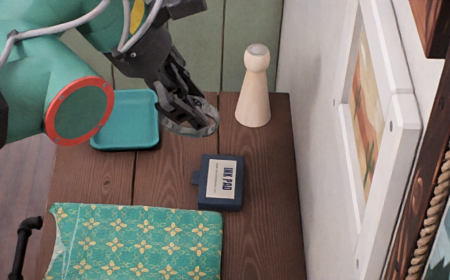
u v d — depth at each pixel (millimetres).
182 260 1266
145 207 1333
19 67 794
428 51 541
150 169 1424
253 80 1446
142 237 1297
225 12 1721
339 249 988
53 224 1332
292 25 1537
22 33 832
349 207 820
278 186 1403
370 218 715
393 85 647
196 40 1771
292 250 1308
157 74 980
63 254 1284
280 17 1729
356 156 838
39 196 2459
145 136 1473
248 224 1343
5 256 2300
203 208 1360
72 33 1755
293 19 1521
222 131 1494
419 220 555
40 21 868
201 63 1815
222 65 1827
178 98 992
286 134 1492
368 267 741
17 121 779
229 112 1529
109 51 946
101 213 1331
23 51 827
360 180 816
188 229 1315
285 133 1494
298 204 1376
